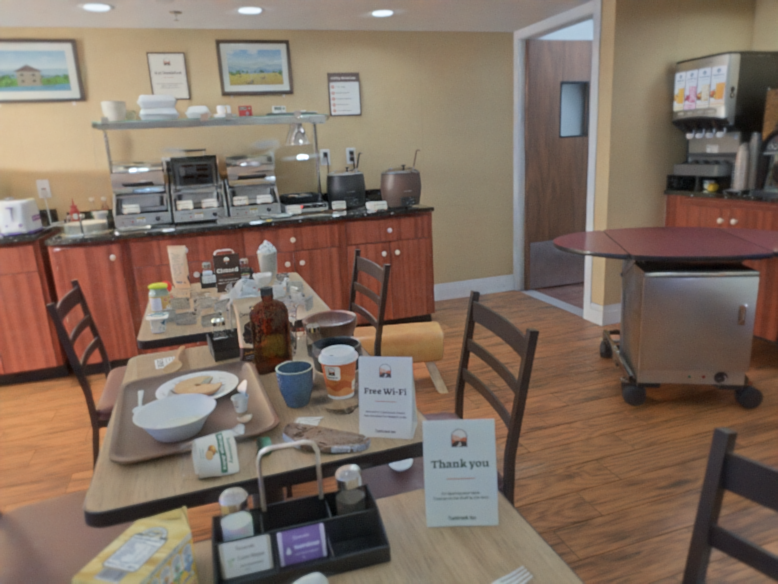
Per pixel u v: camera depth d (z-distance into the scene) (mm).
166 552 663
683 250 2548
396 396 1057
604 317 3927
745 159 3349
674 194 3789
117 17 3414
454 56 4412
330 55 4121
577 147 4792
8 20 3350
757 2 3778
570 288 4961
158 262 3420
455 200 4671
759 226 3249
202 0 3144
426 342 2937
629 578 1680
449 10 3685
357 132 4300
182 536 690
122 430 1117
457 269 4811
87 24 3547
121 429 1118
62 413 3001
